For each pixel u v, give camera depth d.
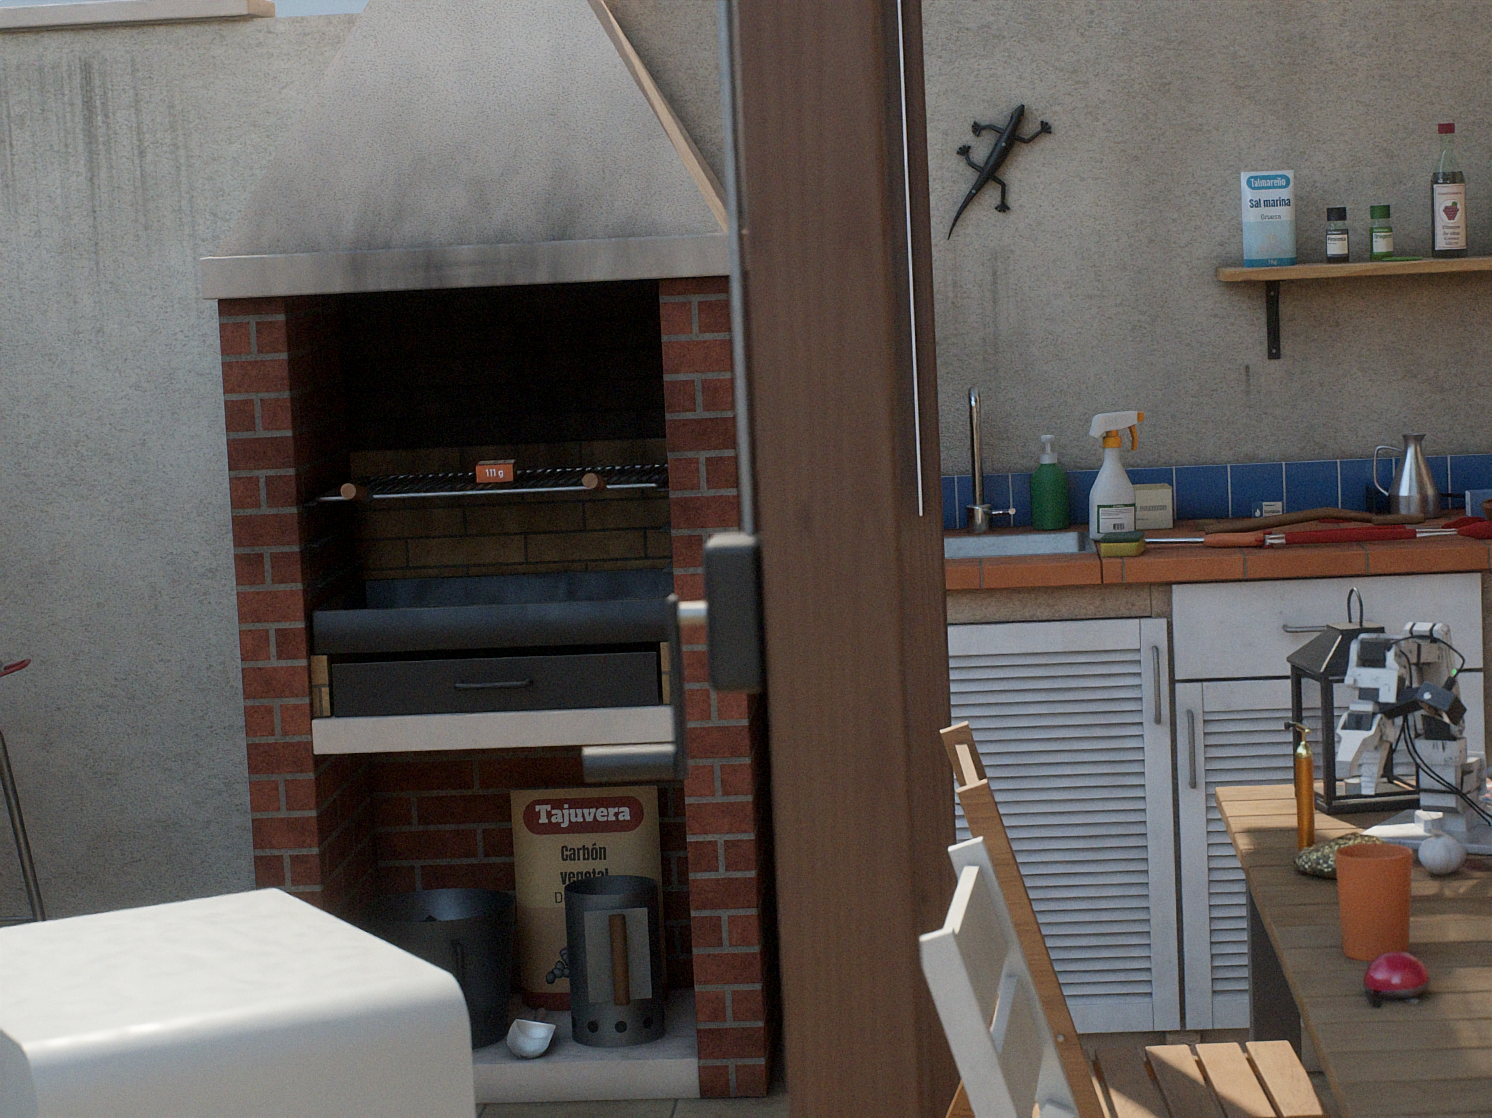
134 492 6.081
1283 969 3.276
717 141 5.937
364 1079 2.686
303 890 5.527
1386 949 3.206
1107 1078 3.837
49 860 6.171
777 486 2.079
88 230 6.031
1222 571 5.345
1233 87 5.866
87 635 6.117
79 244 6.035
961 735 3.964
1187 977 5.445
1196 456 5.945
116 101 6.000
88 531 6.095
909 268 4.401
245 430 5.445
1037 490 5.875
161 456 6.070
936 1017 4.536
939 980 2.859
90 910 6.177
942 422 5.968
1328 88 5.855
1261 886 3.584
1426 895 3.491
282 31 5.966
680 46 5.922
